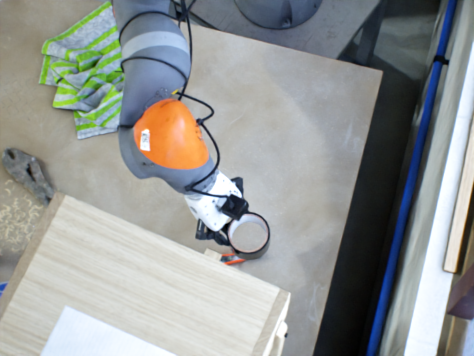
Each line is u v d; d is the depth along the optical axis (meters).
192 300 1.759
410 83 3.622
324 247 2.512
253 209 2.541
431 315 2.027
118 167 2.572
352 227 3.464
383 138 3.560
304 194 2.553
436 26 3.580
